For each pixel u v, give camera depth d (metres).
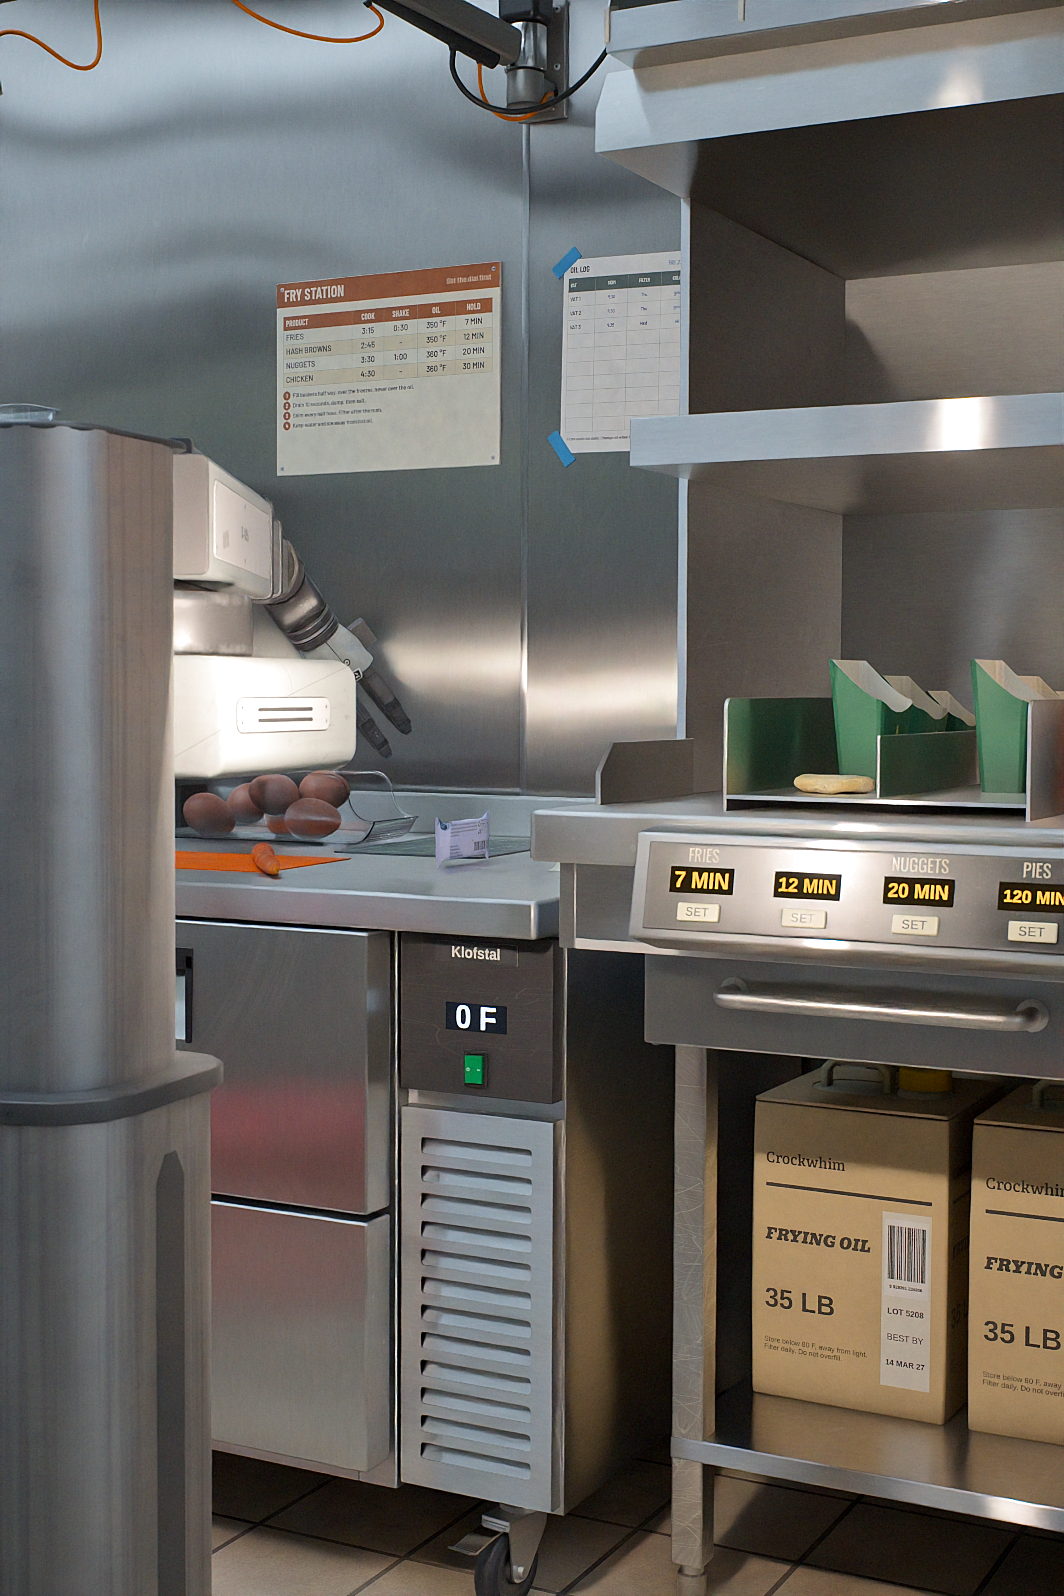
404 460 3.156
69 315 3.448
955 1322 2.339
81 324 3.438
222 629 1.618
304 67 3.214
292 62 3.223
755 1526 2.520
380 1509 2.567
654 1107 2.406
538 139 3.032
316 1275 2.264
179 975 2.374
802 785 2.046
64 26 3.427
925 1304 2.319
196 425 3.338
